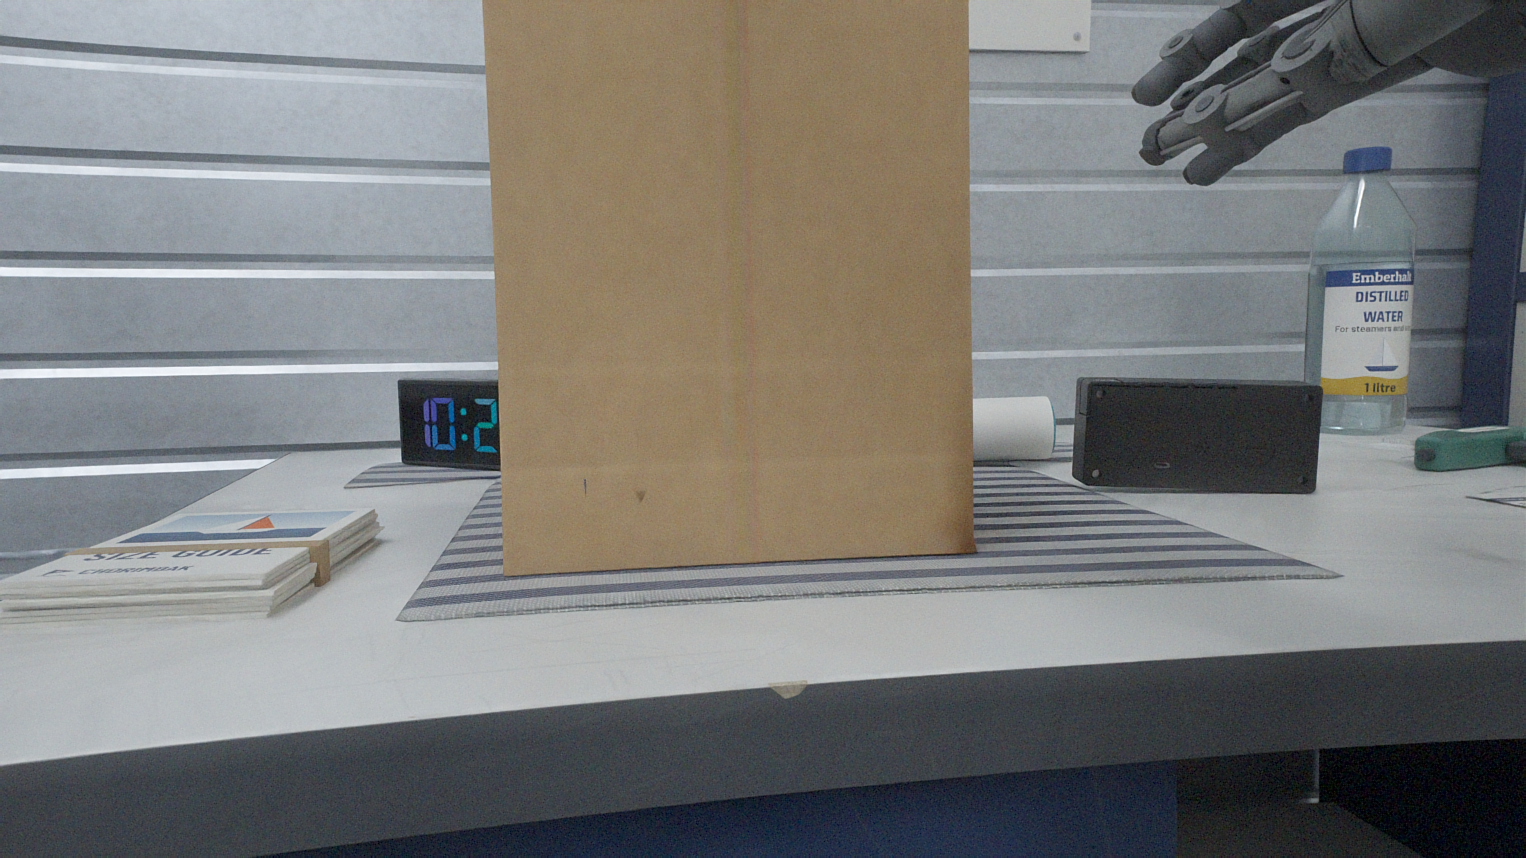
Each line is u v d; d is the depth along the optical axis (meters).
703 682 0.330
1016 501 0.634
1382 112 1.134
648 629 0.387
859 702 0.333
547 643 0.373
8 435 0.915
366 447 0.973
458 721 0.309
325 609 0.426
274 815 0.302
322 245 0.946
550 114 0.460
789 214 0.473
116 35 0.902
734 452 0.473
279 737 0.300
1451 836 1.014
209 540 0.479
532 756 0.314
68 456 0.927
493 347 0.982
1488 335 1.147
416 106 0.950
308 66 0.934
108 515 0.935
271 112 0.928
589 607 0.414
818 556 0.479
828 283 0.477
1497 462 0.777
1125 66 1.075
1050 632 0.380
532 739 0.314
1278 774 1.188
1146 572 0.454
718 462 0.472
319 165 0.943
